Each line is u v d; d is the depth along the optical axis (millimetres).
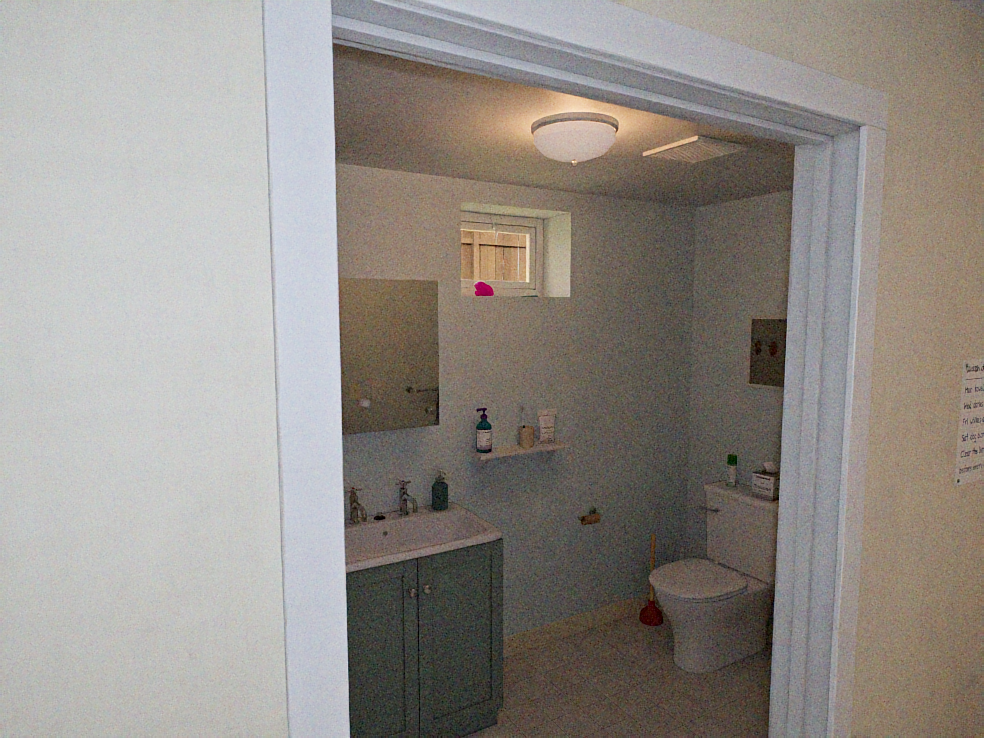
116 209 530
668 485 3586
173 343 560
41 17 493
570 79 813
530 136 2092
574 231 3091
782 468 1242
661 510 3574
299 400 608
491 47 737
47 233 507
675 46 819
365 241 2554
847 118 1027
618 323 3289
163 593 574
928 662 1368
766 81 916
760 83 909
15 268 498
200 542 586
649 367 3431
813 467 1166
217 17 556
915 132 1159
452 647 2393
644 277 3355
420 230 2673
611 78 835
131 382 546
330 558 638
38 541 521
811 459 1168
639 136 2093
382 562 2192
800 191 1173
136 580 561
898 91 1119
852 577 1153
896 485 1233
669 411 3539
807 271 1169
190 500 579
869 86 1072
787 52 955
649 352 3421
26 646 523
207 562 591
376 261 2585
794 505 1216
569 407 3169
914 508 1278
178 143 549
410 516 2642
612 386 3305
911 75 1136
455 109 1813
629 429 3394
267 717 632
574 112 1835
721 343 3403
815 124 1040
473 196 2789
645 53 794
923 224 1202
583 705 2705
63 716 541
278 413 601
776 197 3071
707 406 3509
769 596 3030
